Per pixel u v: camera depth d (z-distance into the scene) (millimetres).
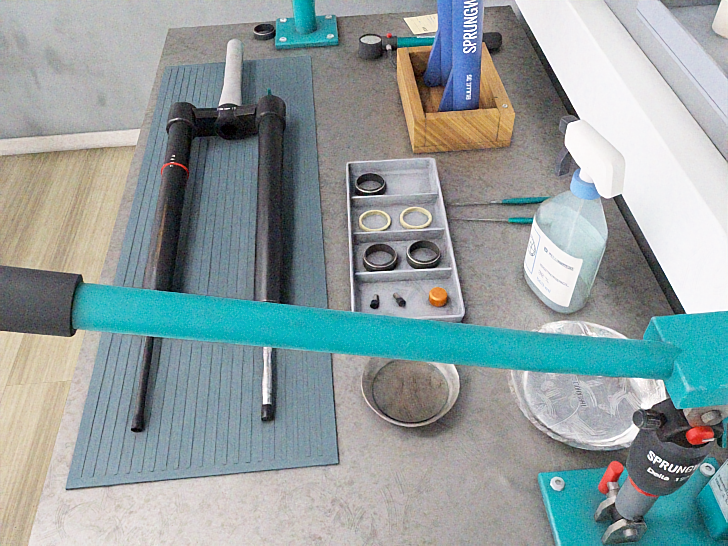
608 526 579
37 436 1691
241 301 323
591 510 590
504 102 966
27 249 2181
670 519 581
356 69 1163
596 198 658
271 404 682
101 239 2202
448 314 763
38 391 1787
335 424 670
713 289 613
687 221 650
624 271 806
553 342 359
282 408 684
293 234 868
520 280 802
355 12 2257
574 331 706
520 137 1006
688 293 659
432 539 589
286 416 678
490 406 681
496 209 893
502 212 888
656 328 390
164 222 827
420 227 860
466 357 346
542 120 1035
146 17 2212
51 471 647
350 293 796
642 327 745
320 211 898
